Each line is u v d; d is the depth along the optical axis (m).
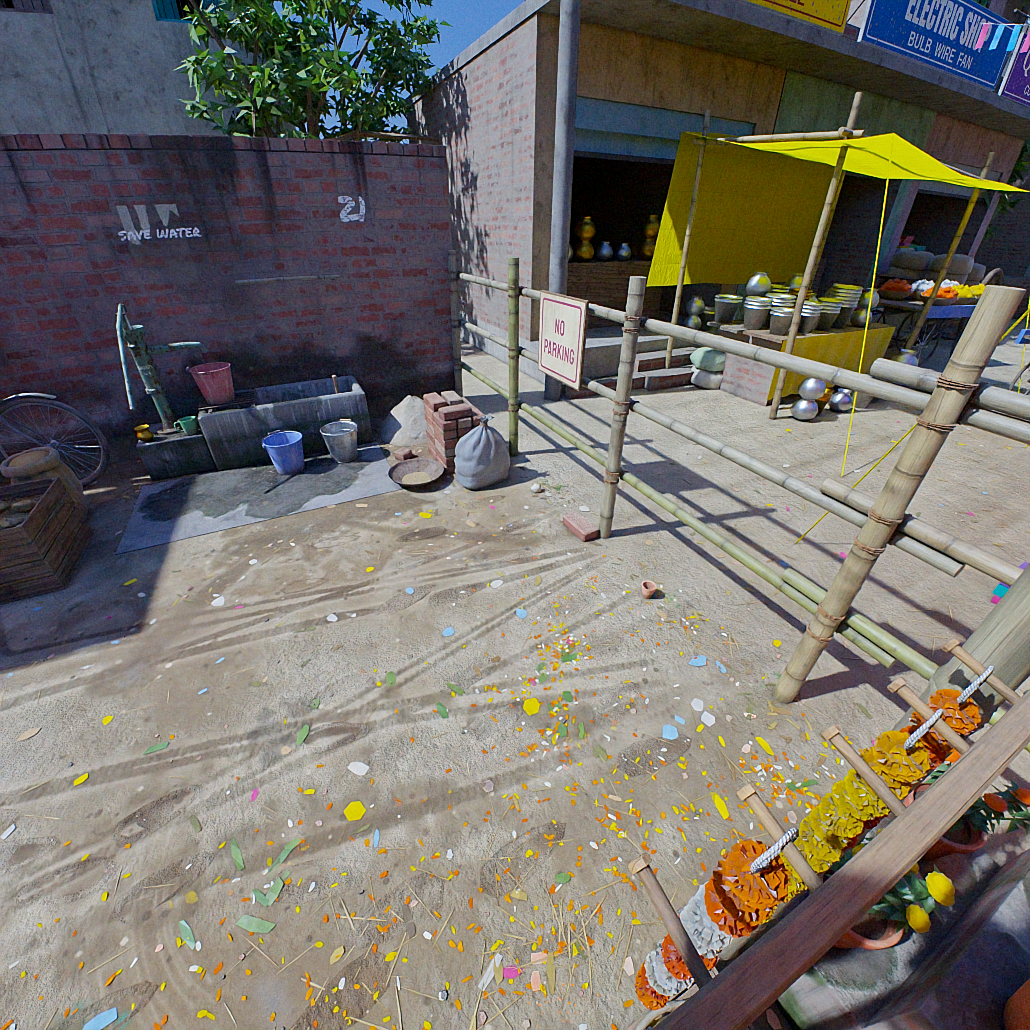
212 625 2.146
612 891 1.285
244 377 3.747
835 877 0.241
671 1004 0.871
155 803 1.467
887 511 1.282
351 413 3.714
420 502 3.097
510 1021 1.058
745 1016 0.195
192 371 3.322
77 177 2.734
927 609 2.231
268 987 1.101
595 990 1.105
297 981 1.113
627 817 1.454
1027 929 0.798
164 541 2.705
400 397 4.437
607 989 1.107
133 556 2.588
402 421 3.924
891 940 0.846
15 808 1.435
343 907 1.249
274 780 1.547
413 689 1.862
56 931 1.172
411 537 2.756
